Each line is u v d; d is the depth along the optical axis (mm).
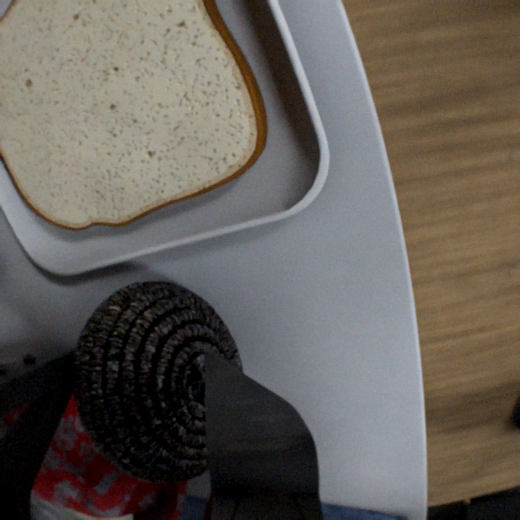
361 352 177
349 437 210
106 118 124
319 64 120
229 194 143
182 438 128
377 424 202
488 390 382
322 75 122
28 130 130
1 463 94
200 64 112
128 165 132
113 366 120
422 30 230
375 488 238
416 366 177
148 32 108
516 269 307
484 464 455
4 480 89
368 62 250
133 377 124
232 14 112
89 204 143
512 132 251
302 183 132
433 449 445
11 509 85
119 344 124
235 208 142
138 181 134
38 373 110
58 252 166
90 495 220
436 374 379
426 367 376
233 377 109
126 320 129
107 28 108
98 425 118
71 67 116
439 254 314
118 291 142
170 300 145
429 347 363
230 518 60
